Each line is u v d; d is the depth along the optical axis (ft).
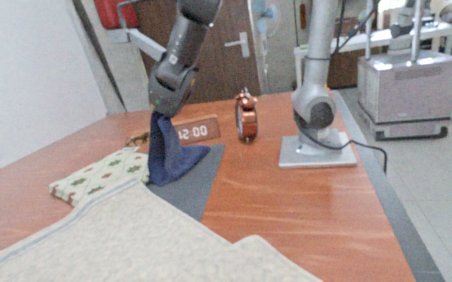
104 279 1.176
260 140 2.360
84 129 4.009
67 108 3.885
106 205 1.676
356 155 1.807
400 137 6.795
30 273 1.297
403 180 5.356
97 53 4.923
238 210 1.483
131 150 2.739
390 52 7.666
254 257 1.083
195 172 1.996
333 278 0.995
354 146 1.933
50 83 3.651
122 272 1.193
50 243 1.483
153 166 2.000
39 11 3.568
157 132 1.999
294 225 1.292
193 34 1.552
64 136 3.805
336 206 1.365
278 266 1.063
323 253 1.108
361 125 8.278
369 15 1.544
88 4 4.949
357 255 1.069
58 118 3.732
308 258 1.099
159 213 1.560
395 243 1.089
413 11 6.994
